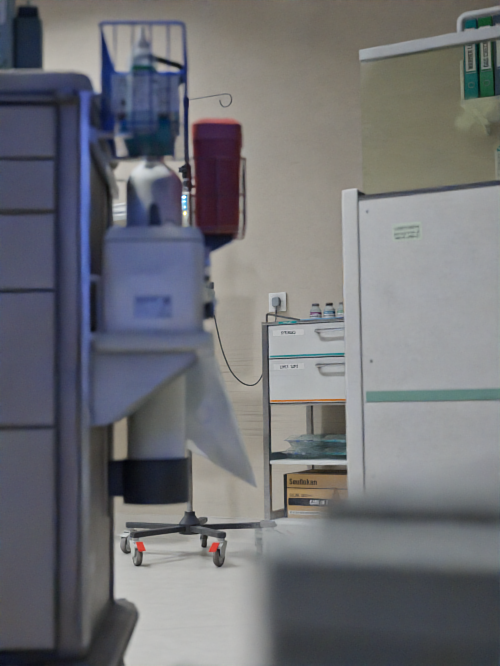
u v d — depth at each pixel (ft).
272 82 14.661
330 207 14.126
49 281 5.112
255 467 14.382
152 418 5.999
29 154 5.161
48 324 5.094
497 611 0.925
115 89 5.260
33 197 5.143
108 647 5.310
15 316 5.092
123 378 5.197
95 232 5.866
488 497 1.019
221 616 9.231
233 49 14.987
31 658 5.031
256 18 14.847
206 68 15.174
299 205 14.341
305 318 14.186
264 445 12.583
